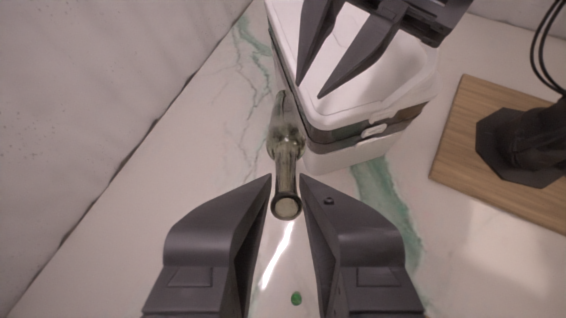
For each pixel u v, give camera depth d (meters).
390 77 0.374
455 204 0.570
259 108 0.692
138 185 0.626
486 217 0.557
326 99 0.365
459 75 0.700
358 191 0.592
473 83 0.669
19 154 0.433
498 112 0.623
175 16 0.602
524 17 0.729
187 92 0.725
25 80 0.405
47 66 0.419
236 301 0.080
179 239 0.069
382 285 0.065
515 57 0.713
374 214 0.083
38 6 0.381
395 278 0.067
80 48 0.456
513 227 0.546
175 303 0.060
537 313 0.486
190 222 0.075
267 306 0.513
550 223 0.530
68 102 0.475
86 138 0.539
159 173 0.635
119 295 0.535
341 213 0.084
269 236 0.564
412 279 0.518
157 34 0.588
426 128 0.645
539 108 0.541
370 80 0.374
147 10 0.541
